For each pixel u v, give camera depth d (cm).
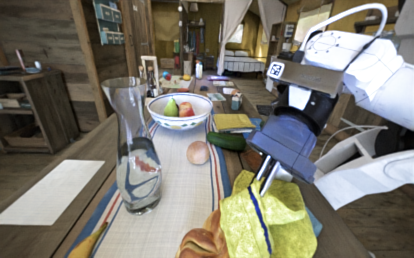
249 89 442.5
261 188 25.5
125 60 250.3
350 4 260.7
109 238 28.5
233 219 24.2
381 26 23.7
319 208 35.9
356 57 21.9
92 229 29.7
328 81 18.1
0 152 164.4
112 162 46.1
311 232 26.2
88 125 201.4
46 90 154.6
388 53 21.0
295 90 23.1
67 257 25.8
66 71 175.1
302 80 19.9
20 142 160.3
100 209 33.2
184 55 526.5
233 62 533.6
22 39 161.9
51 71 158.2
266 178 25.6
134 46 272.0
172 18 663.3
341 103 205.9
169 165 46.0
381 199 133.3
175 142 56.5
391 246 101.4
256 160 49.7
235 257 21.9
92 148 51.5
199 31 686.3
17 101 147.8
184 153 51.2
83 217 31.7
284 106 26.9
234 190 34.8
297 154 23.7
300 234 26.0
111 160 46.9
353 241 30.0
